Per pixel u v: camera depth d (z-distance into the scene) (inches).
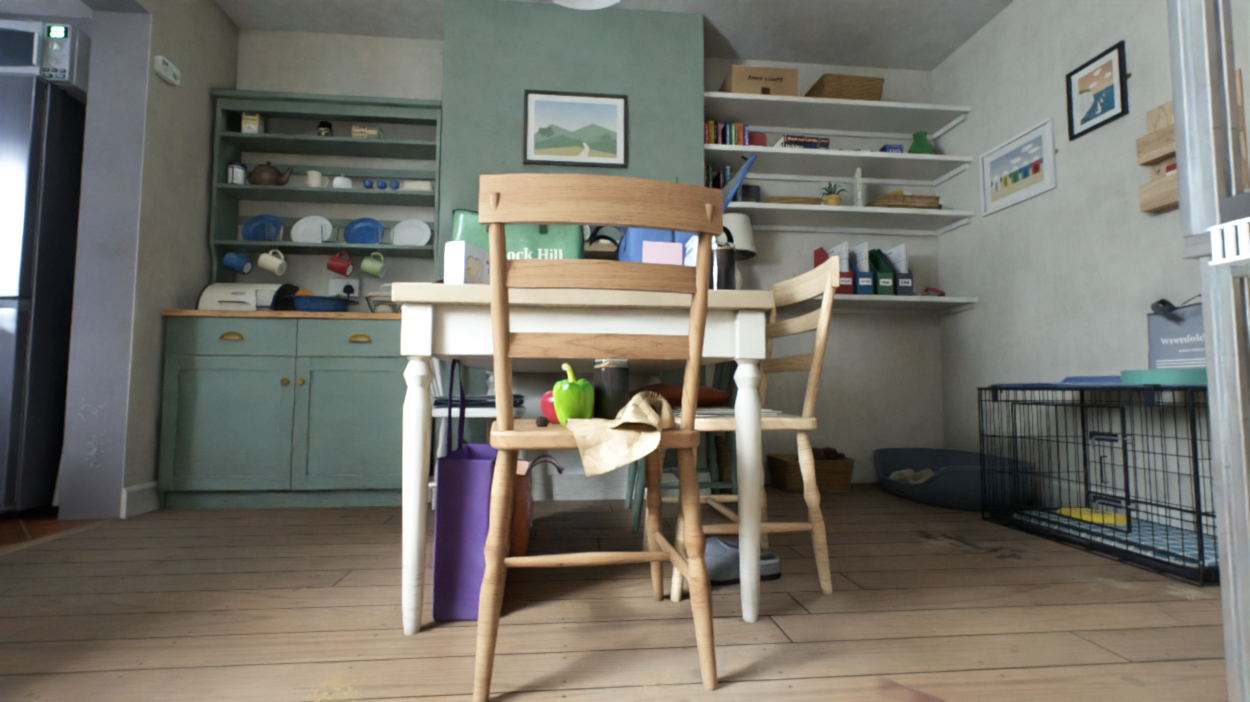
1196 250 26.18
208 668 39.60
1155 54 79.58
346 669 39.54
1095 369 88.06
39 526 79.62
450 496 48.51
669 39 108.06
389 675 38.74
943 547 70.89
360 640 44.10
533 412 100.58
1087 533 69.04
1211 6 26.05
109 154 87.79
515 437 36.35
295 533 76.38
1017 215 103.52
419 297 45.54
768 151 110.63
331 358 94.10
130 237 87.29
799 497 103.42
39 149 85.91
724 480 105.90
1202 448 73.24
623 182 35.62
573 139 104.66
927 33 114.67
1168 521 76.73
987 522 84.43
